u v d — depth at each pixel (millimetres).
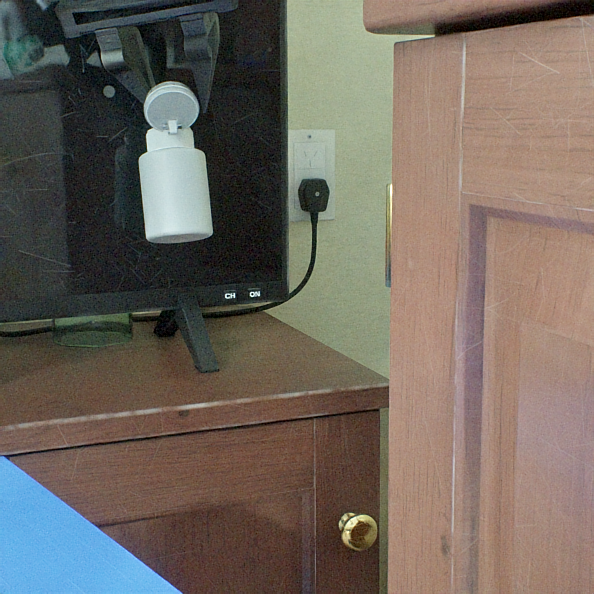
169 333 1092
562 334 369
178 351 1025
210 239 1002
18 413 820
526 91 377
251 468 882
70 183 944
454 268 435
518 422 400
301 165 1271
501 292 413
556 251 379
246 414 859
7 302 942
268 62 993
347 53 1277
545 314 380
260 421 865
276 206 1021
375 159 1316
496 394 423
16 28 904
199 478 866
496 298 418
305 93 1266
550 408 379
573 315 365
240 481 881
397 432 498
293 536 917
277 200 1021
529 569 401
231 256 1013
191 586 882
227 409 852
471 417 440
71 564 493
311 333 1325
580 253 366
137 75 868
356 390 893
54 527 537
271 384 900
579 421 363
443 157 437
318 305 1322
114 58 848
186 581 879
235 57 980
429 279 456
